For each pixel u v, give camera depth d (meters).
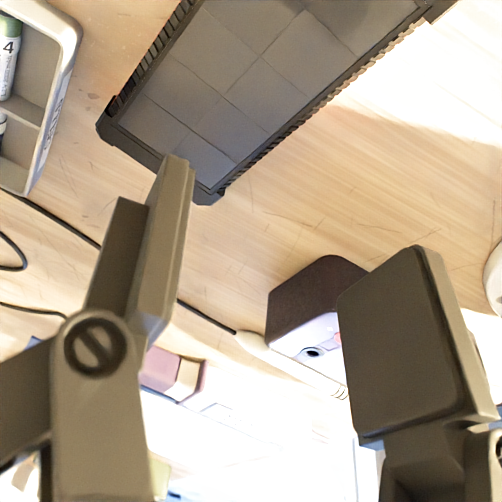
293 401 0.423
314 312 0.242
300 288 0.267
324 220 0.243
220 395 0.392
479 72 0.169
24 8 0.178
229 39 0.166
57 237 0.319
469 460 0.075
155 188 0.090
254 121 0.189
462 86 0.174
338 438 0.461
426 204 0.219
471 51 0.164
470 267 0.242
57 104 0.212
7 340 0.490
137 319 0.066
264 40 0.163
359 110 0.192
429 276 0.093
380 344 0.098
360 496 1.919
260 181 0.234
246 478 3.712
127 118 0.204
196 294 0.329
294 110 0.180
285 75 0.171
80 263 0.337
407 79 0.177
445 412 0.079
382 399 0.092
